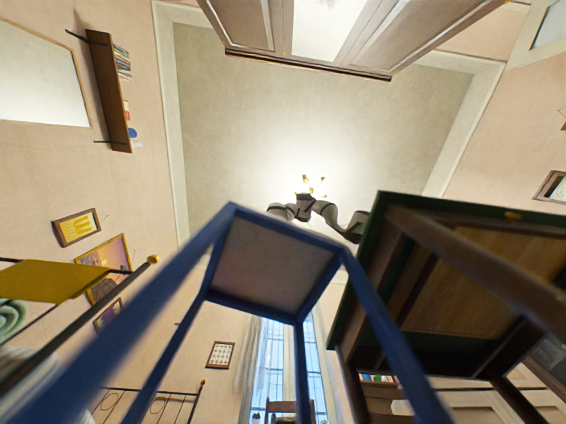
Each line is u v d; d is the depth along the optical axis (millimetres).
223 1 952
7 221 1156
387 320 307
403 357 250
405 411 1119
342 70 1531
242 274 587
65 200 1455
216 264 537
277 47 1329
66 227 1476
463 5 773
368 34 1043
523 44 1461
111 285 1968
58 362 514
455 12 814
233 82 2655
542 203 1778
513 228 488
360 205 3386
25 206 1229
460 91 2692
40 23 1190
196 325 2425
